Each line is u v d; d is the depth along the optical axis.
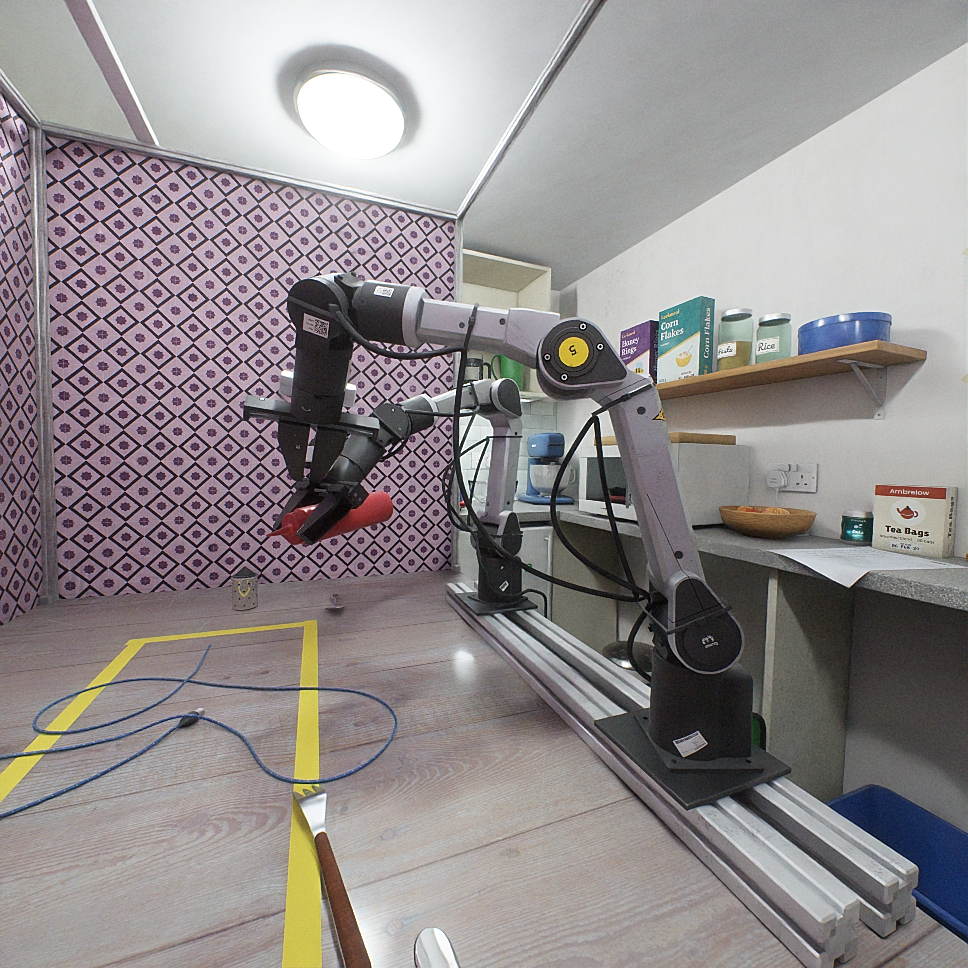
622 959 0.291
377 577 1.237
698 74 1.106
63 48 1.054
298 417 0.503
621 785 0.451
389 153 1.412
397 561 1.282
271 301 1.130
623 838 0.387
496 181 1.547
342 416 0.540
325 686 0.639
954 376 1.033
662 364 1.671
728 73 1.101
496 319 0.425
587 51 1.049
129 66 1.103
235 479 1.121
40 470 0.965
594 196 1.626
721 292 1.591
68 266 0.980
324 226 1.166
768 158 1.406
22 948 0.291
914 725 1.103
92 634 0.810
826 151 1.275
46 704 0.579
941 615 1.056
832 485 1.270
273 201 1.120
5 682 0.633
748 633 1.506
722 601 0.407
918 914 0.322
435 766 0.475
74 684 0.632
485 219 1.792
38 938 0.297
